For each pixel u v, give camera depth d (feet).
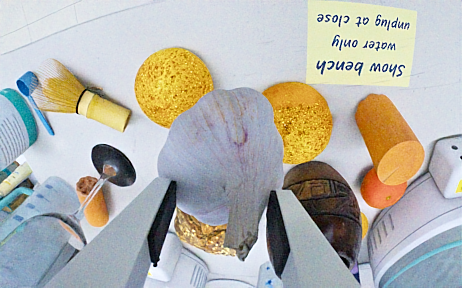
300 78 0.717
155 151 0.920
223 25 0.686
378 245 0.788
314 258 0.184
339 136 0.776
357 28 0.627
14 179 1.674
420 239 0.601
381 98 0.658
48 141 1.039
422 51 0.612
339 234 0.532
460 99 0.642
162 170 0.311
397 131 0.511
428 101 0.671
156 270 0.912
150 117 0.730
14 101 0.891
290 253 0.198
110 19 0.723
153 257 0.202
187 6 0.676
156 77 0.659
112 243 0.173
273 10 0.648
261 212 0.278
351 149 0.790
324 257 0.185
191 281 1.038
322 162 0.819
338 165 0.825
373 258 0.801
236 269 1.229
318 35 0.655
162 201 0.253
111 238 0.179
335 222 0.555
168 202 0.256
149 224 0.210
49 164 1.125
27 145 0.958
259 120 0.316
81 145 0.990
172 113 0.693
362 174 0.827
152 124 0.868
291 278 0.179
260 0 0.642
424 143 0.736
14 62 0.870
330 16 0.628
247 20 0.670
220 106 0.308
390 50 0.633
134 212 0.222
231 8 0.662
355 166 0.817
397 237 0.694
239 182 0.287
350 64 0.673
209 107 0.313
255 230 0.224
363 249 1.028
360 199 0.880
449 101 0.654
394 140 0.494
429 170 0.732
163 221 0.234
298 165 0.826
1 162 0.792
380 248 0.764
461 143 0.637
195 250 1.191
